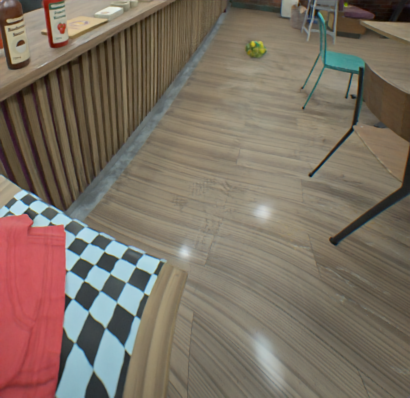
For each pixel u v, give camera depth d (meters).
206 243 1.001
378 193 1.103
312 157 1.373
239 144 1.635
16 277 0.222
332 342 0.702
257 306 0.757
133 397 0.164
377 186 1.137
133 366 0.174
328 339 0.705
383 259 0.875
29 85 0.842
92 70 1.157
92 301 0.210
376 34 3.525
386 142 0.900
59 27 0.929
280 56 2.935
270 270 0.845
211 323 0.726
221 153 1.582
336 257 0.873
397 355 0.697
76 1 1.832
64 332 0.190
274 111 1.922
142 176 1.478
